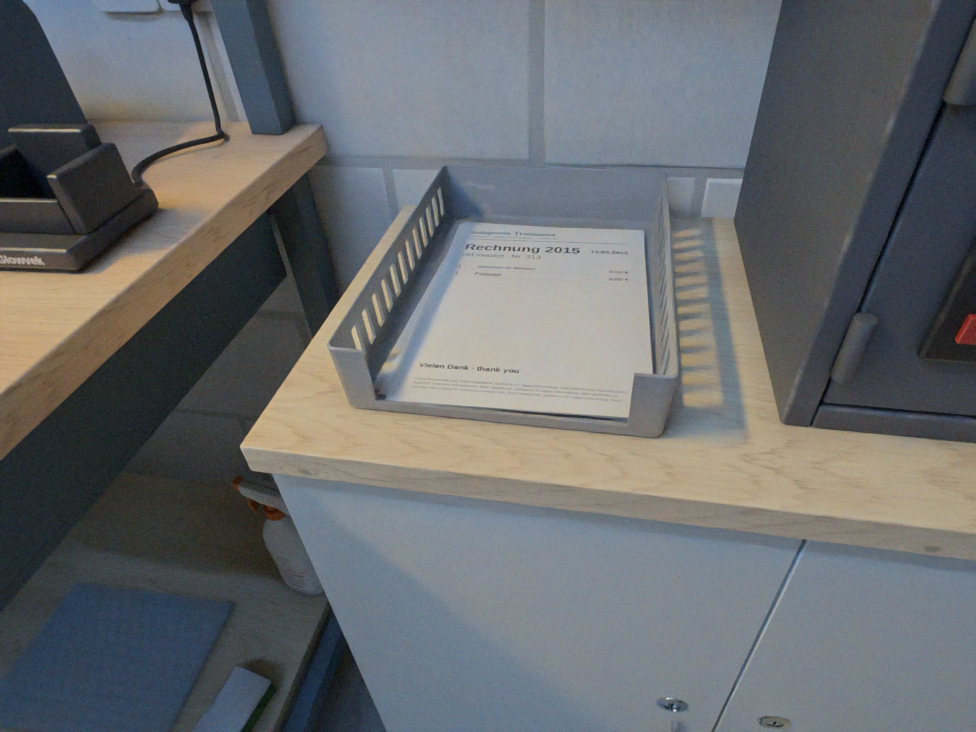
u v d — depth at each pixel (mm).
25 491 461
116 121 761
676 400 477
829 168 391
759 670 565
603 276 603
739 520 409
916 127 308
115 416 540
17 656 970
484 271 620
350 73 686
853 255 357
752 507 399
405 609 615
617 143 682
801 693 578
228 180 601
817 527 400
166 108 755
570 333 533
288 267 881
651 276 610
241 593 1037
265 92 666
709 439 444
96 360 431
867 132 335
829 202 385
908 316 378
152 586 1055
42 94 644
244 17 620
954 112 303
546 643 607
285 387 509
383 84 688
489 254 646
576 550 493
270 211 759
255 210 605
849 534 398
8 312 432
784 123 509
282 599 1026
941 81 294
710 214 715
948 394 410
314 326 872
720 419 459
